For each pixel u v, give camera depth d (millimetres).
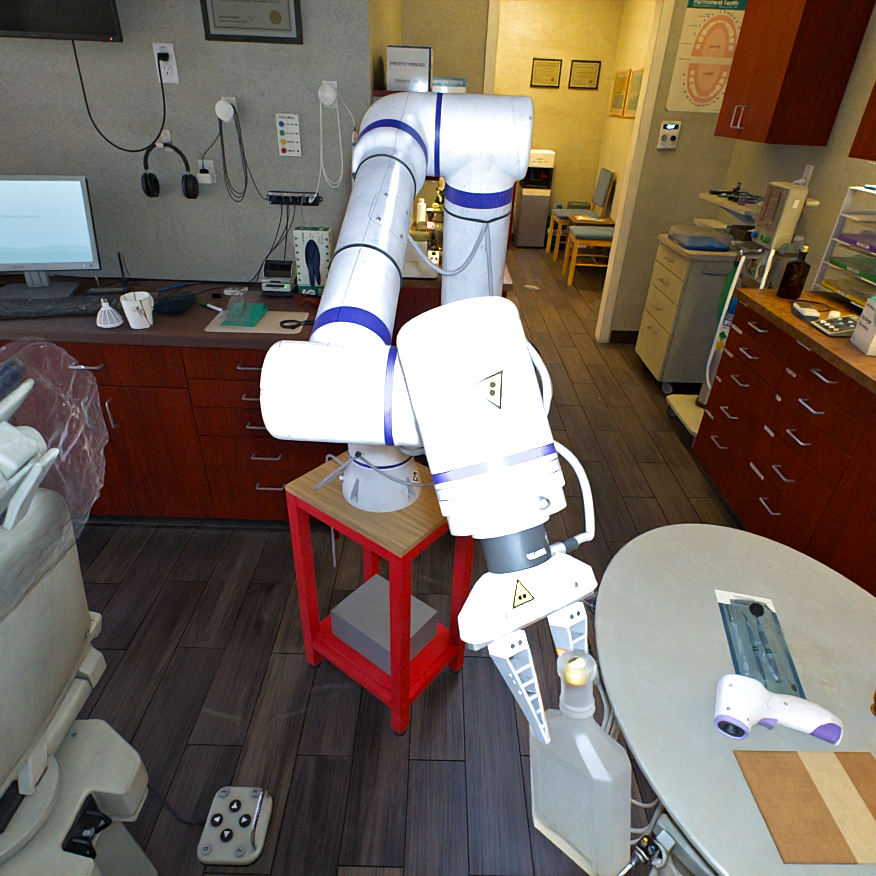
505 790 1509
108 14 1804
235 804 1420
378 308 618
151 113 2043
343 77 1985
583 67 6268
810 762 729
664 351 3432
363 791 1493
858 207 2547
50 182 1991
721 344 2988
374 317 606
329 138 2081
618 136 6033
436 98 881
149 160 2121
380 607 1699
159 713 1656
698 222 3768
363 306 606
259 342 1843
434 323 416
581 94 6410
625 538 2397
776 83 2685
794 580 1015
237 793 1449
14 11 1801
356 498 1396
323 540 2316
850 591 997
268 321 1974
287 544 2288
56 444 2074
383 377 535
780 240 2556
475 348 412
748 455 2326
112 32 1828
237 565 2178
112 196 2185
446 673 1806
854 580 1725
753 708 752
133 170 2138
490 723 1668
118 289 2161
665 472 2836
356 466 1357
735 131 3045
